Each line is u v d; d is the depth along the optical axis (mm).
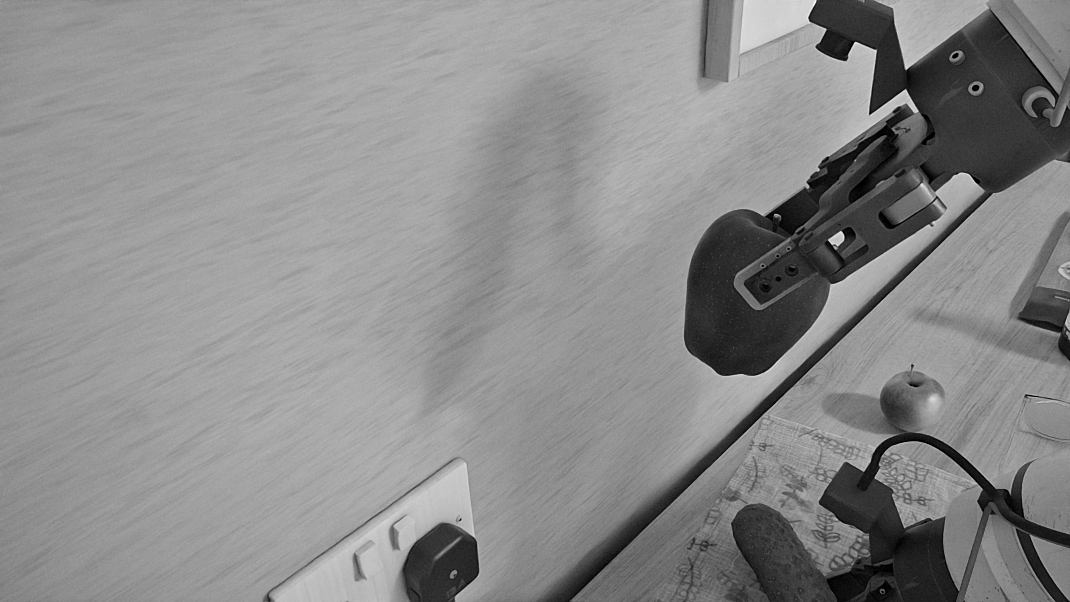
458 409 540
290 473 452
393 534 520
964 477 798
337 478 480
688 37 592
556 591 725
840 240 949
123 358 359
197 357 386
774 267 416
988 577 477
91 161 323
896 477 799
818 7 393
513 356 565
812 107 779
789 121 753
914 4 878
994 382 916
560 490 672
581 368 634
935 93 382
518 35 468
